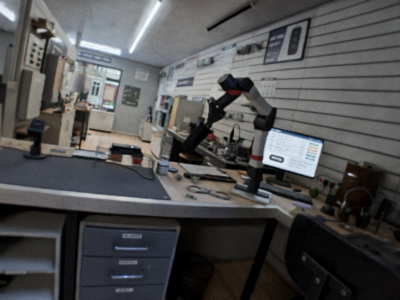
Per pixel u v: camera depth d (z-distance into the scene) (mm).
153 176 1141
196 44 4086
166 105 5806
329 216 1149
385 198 1213
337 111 1613
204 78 4077
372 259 483
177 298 1351
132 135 7695
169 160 3297
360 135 1422
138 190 943
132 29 3866
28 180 746
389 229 1043
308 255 656
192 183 1227
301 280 675
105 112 6837
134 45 4887
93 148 4768
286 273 1794
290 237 776
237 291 1569
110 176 1021
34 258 828
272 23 2473
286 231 1892
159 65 7126
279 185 1636
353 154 1453
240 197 1171
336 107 1625
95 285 863
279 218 1097
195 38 3747
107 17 3409
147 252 922
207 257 1846
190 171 1449
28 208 885
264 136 1173
